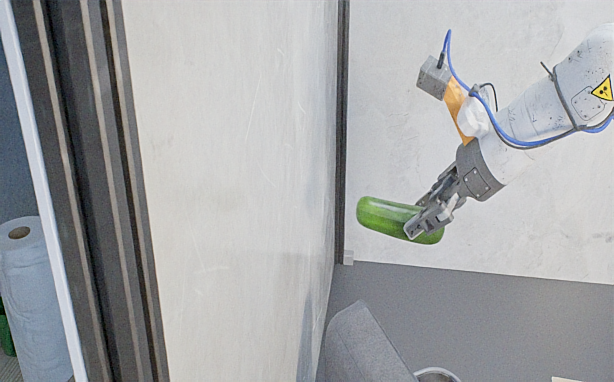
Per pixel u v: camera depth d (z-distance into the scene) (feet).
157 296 0.906
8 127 4.485
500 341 4.684
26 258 3.562
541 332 4.795
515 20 4.524
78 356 0.856
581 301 5.152
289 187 2.649
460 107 2.455
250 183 1.876
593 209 5.099
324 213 4.300
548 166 4.976
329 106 4.264
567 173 4.987
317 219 3.857
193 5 1.259
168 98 1.144
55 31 0.685
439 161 5.043
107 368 0.871
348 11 4.511
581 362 4.531
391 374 2.803
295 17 2.581
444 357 4.506
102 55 0.693
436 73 2.436
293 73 2.602
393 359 2.873
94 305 0.821
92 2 0.663
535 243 5.280
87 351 0.851
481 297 5.135
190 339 1.356
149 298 0.881
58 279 0.803
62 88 0.710
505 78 4.710
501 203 5.151
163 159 1.134
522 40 4.580
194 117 1.303
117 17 0.726
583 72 2.060
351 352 2.973
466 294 5.160
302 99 2.912
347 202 5.278
